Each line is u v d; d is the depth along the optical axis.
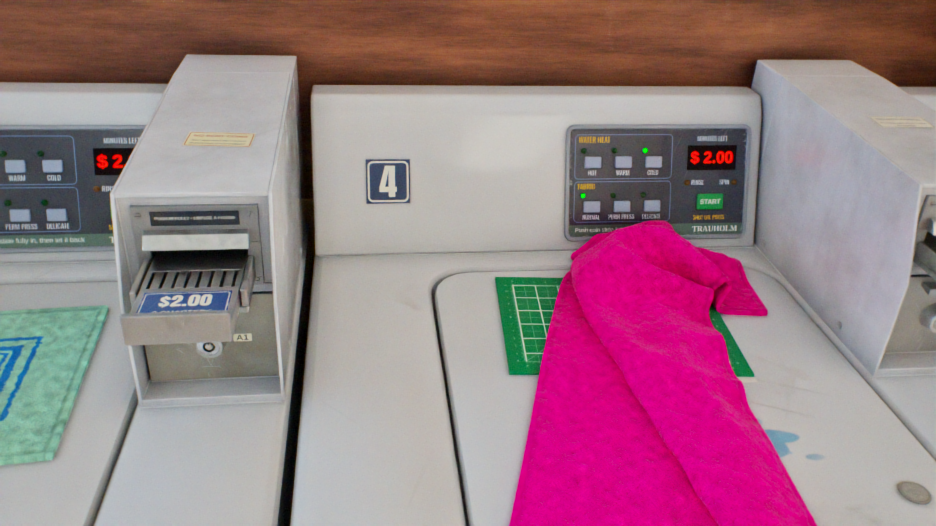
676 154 0.987
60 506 0.613
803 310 0.910
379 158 0.944
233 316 0.604
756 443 0.685
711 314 0.875
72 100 0.894
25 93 0.890
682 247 0.892
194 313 0.582
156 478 0.642
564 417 0.717
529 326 0.839
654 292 0.861
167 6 0.913
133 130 0.902
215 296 0.624
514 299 0.883
